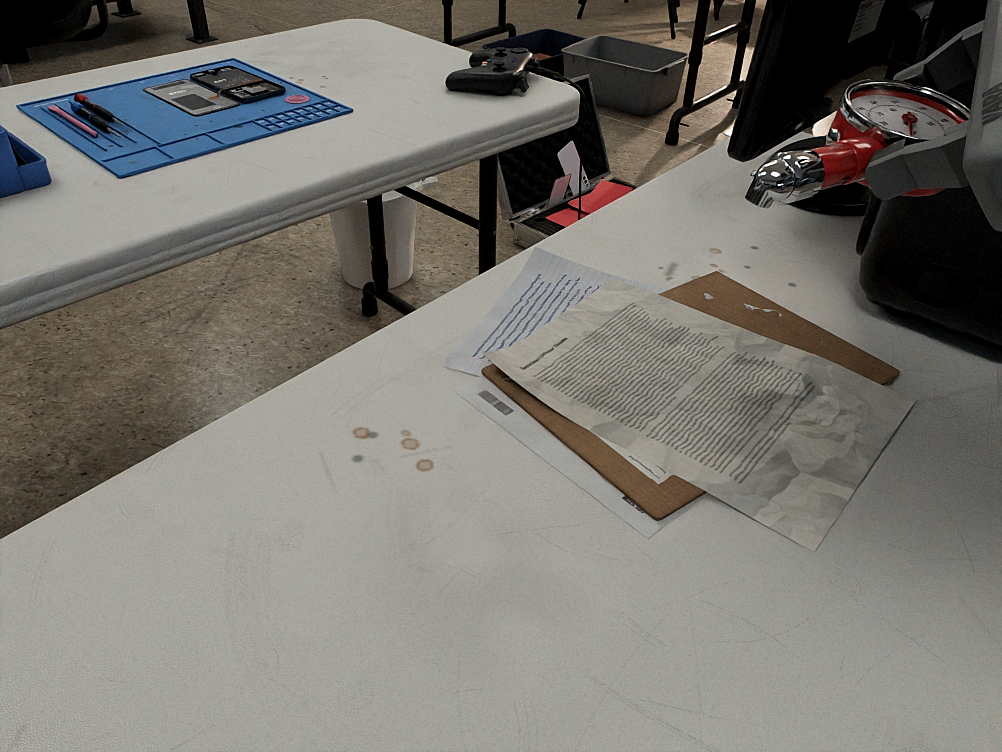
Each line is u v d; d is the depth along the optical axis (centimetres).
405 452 61.3
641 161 263.6
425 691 45.8
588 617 49.9
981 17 59.7
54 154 104.1
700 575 52.6
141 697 45.1
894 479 60.1
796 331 74.5
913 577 52.9
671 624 49.6
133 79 126.4
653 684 46.4
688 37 381.3
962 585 52.4
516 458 61.0
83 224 89.2
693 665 47.4
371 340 72.8
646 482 58.7
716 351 71.8
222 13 398.6
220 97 121.0
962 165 32.6
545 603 50.7
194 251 91.8
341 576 52.0
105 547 53.5
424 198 146.8
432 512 56.5
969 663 47.9
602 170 237.6
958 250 68.1
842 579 52.6
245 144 108.0
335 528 55.2
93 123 110.6
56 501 140.6
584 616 50.0
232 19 390.2
